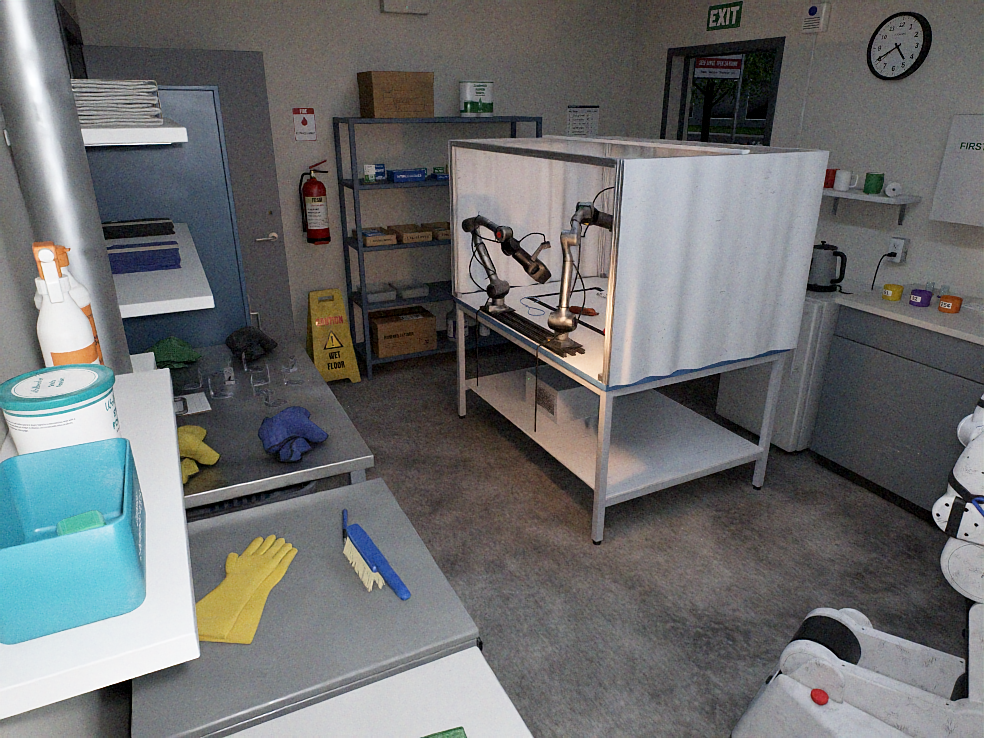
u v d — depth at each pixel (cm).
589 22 478.5
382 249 425.7
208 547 144.7
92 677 52.3
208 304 144.0
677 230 242.1
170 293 145.1
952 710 148.8
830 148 368.6
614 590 257.6
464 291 378.7
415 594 130.9
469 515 304.4
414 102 405.3
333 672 113.0
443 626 122.9
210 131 229.2
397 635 120.8
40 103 100.8
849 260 369.2
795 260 276.6
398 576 125.1
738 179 247.7
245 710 106.0
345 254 453.8
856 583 261.4
